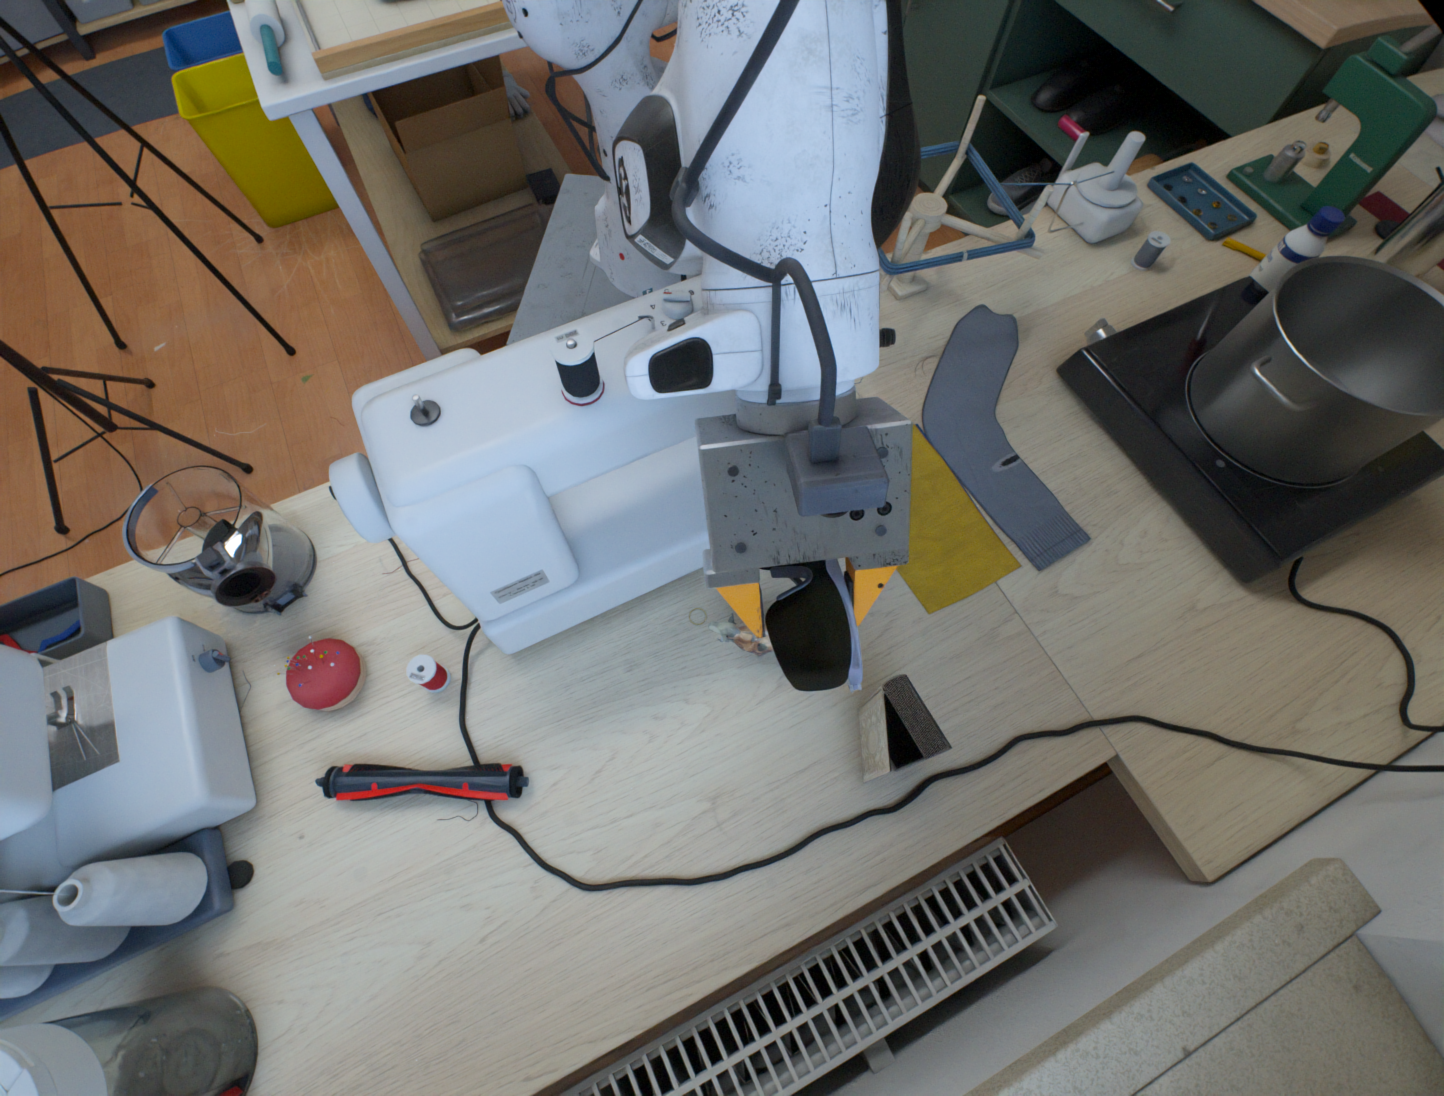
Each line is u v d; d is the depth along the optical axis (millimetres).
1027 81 1668
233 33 1942
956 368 834
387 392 469
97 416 1501
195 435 1713
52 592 688
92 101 1444
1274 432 656
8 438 1714
